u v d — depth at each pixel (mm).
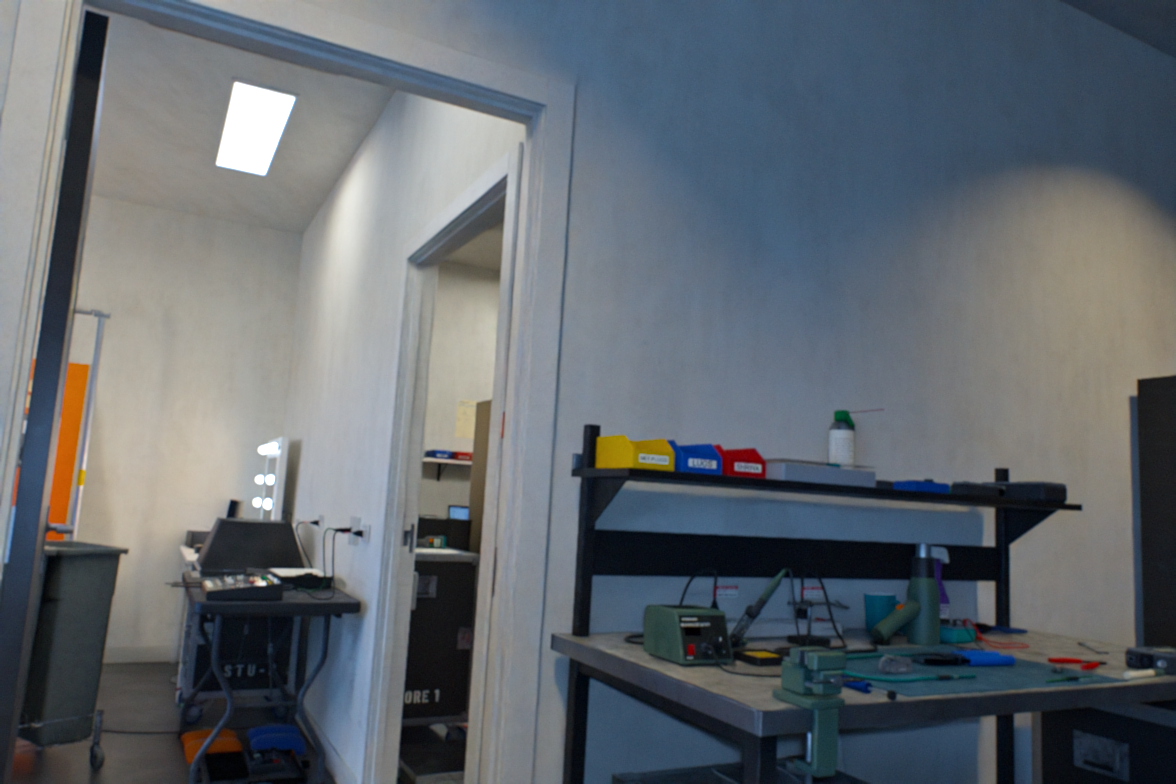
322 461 4538
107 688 4756
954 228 2616
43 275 1526
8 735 1511
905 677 1557
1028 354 2726
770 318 2250
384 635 3151
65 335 1607
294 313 6138
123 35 3568
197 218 5895
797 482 1871
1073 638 2298
